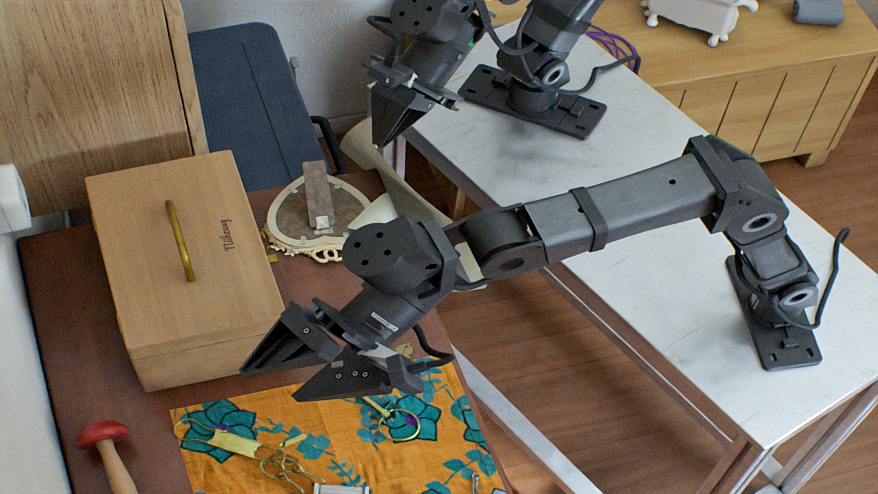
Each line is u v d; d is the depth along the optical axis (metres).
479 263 1.278
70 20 1.354
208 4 2.328
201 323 1.434
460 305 2.579
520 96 1.806
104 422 1.442
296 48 2.514
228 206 1.522
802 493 2.379
